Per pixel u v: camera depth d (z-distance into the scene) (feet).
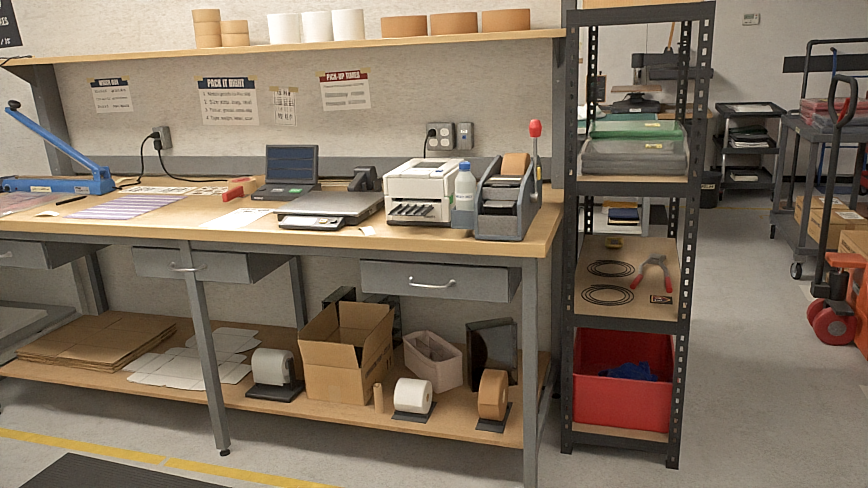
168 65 9.101
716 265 13.110
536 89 7.682
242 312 10.091
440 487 7.101
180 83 9.134
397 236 6.122
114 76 9.434
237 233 6.622
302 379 8.228
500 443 6.768
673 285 7.580
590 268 8.260
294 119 8.766
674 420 7.511
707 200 17.011
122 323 9.834
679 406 6.933
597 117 14.136
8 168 10.628
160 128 9.266
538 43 7.512
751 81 18.853
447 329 9.076
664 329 6.727
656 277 7.848
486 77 7.815
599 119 14.079
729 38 18.678
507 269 5.973
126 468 7.711
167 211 7.562
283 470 7.529
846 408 8.121
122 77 9.390
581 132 13.041
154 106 9.387
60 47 9.561
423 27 7.301
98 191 8.580
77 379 8.544
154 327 9.629
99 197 8.505
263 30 8.500
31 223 7.454
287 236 6.449
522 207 5.677
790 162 19.209
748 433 7.736
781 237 14.565
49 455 8.058
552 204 6.946
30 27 9.612
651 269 8.113
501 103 7.859
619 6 6.032
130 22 9.069
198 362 8.783
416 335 8.421
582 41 19.863
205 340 7.344
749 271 12.704
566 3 7.287
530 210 6.127
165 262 7.181
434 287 6.094
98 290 10.611
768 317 10.707
